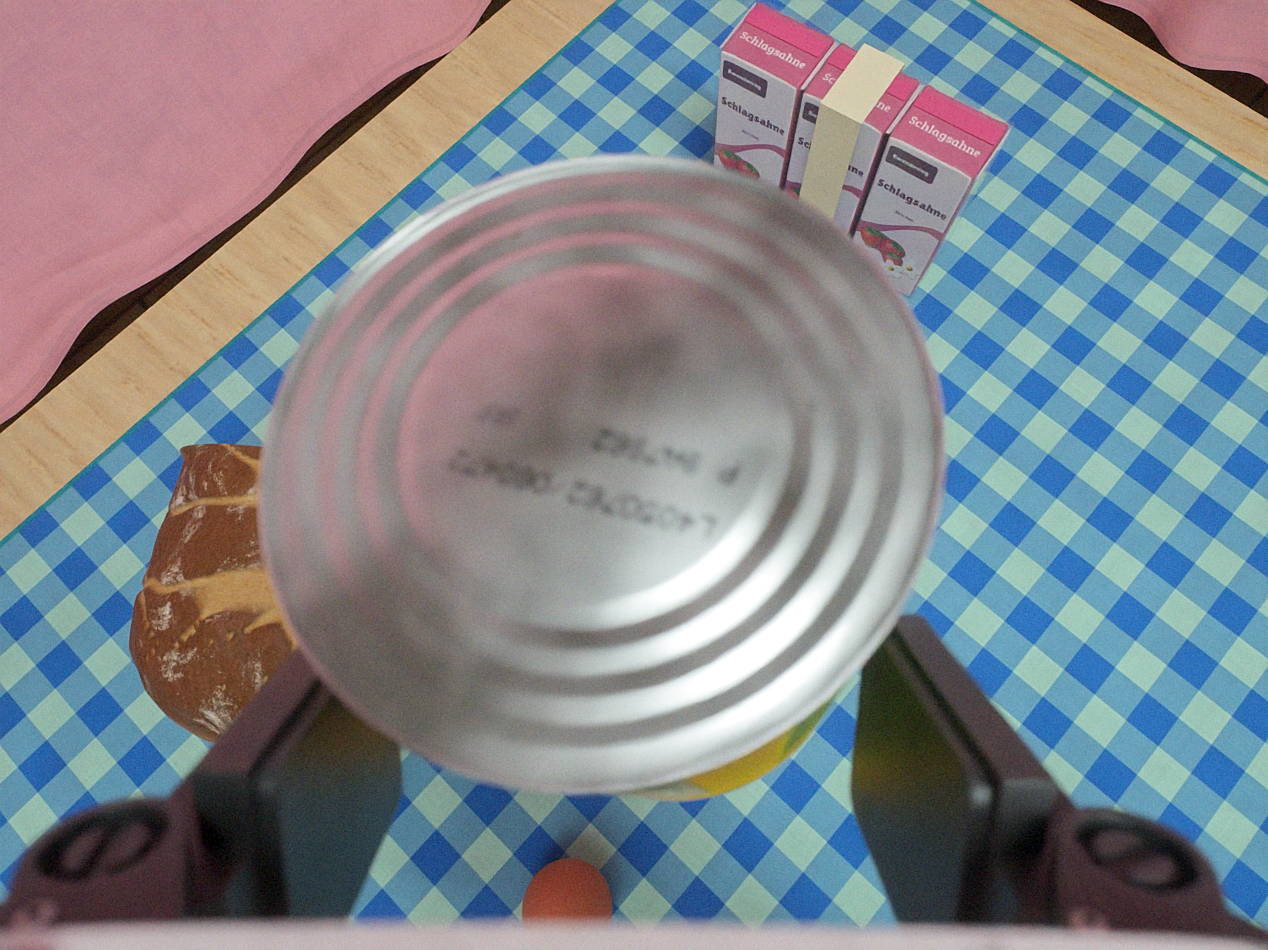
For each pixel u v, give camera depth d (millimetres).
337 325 100
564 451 90
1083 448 484
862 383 89
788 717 77
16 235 463
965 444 487
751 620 81
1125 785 431
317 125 561
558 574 85
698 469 87
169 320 533
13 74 401
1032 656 451
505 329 97
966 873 80
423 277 101
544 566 85
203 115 483
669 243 99
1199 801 428
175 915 62
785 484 86
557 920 371
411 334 99
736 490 86
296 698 87
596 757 78
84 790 451
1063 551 467
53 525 495
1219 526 468
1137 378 495
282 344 524
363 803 102
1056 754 437
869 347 90
